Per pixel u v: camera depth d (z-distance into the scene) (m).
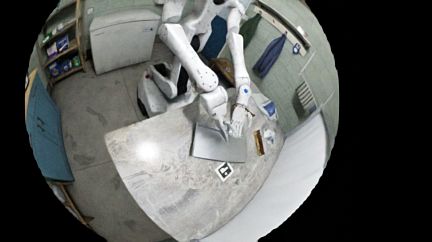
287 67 0.966
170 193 0.389
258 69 1.302
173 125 0.584
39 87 0.324
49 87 0.816
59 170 0.344
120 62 1.519
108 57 1.307
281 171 0.440
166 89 1.043
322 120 0.279
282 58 0.990
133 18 1.047
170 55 2.152
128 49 1.420
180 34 0.467
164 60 2.019
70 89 1.136
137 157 0.445
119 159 0.411
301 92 0.722
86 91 1.244
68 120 0.923
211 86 0.434
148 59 1.808
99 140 1.012
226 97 0.449
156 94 1.121
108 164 0.910
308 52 0.549
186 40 0.476
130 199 0.761
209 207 0.372
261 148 0.605
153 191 0.375
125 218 0.557
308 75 0.672
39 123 0.273
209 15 0.534
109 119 1.190
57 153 0.464
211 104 0.441
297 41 0.645
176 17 0.446
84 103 1.150
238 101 0.625
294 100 0.980
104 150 0.977
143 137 0.506
